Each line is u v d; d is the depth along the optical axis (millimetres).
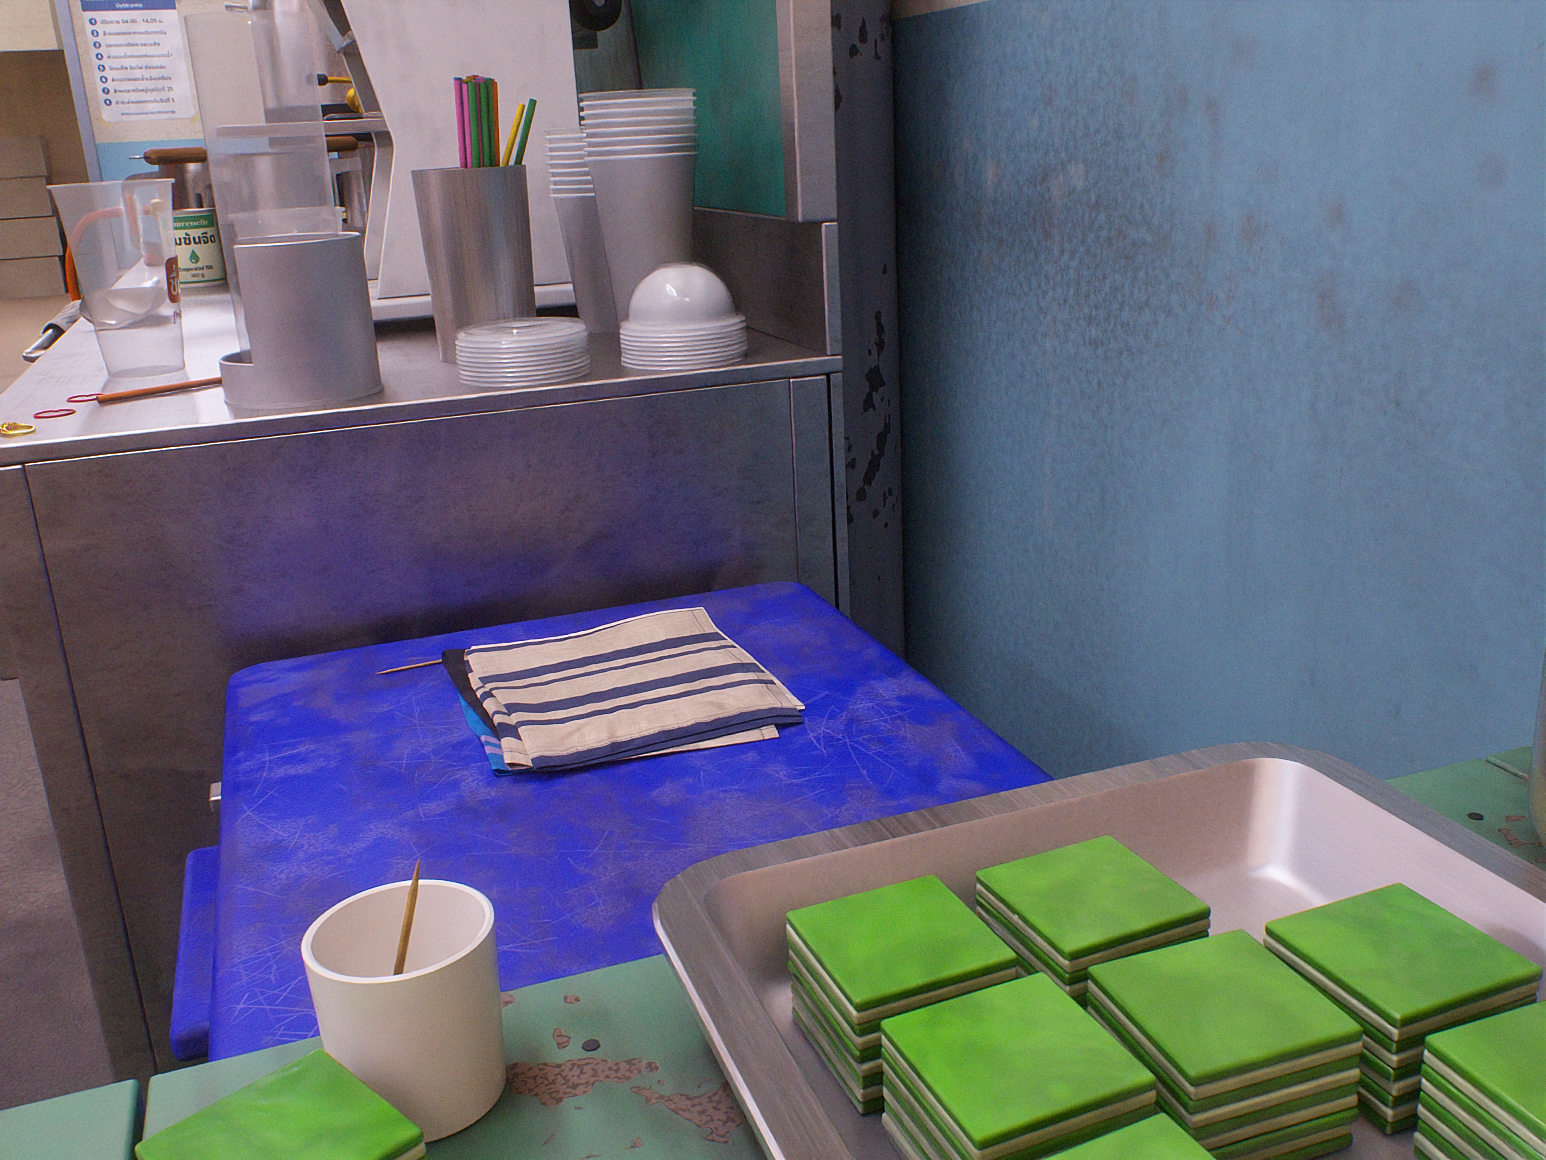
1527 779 469
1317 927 327
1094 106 925
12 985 1824
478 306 1101
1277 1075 287
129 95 6804
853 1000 310
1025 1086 279
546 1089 340
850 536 1258
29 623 928
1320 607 789
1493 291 644
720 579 1089
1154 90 861
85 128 6708
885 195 1188
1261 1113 289
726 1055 293
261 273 942
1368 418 732
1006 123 1035
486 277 1095
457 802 733
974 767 742
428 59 1276
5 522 906
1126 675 993
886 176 1185
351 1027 312
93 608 939
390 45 1262
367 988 307
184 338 1367
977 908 363
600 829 697
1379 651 750
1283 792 409
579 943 599
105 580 937
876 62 1149
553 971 580
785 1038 346
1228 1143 289
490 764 775
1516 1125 268
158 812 992
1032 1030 296
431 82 1283
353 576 992
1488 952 314
